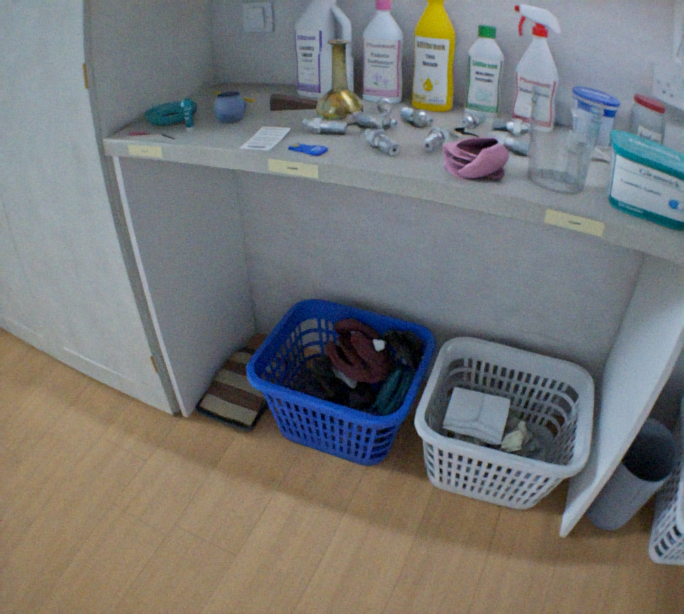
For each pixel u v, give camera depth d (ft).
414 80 3.236
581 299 3.984
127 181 3.398
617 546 3.471
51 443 4.526
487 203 2.338
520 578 3.425
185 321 4.525
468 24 3.113
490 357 4.421
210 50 3.988
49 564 3.375
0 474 4.092
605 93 2.862
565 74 3.023
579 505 3.448
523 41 3.018
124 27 2.969
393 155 2.611
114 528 3.830
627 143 2.069
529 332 4.396
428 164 2.537
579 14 2.679
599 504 3.603
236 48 3.929
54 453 4.428
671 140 2.872
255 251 5.189
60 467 4.299
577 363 4.353
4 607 2.810
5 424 4.652
